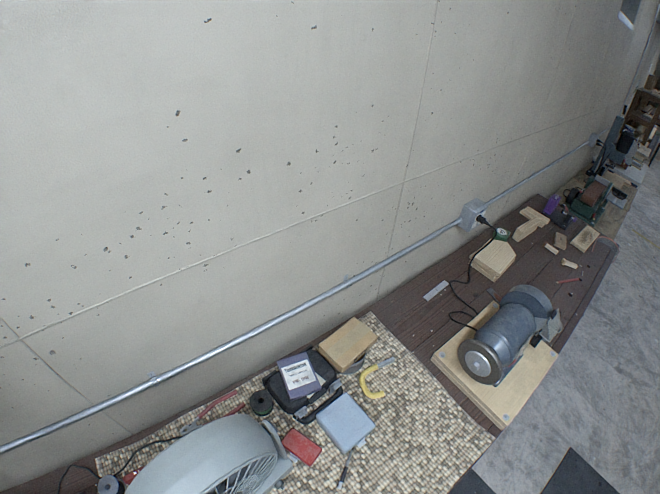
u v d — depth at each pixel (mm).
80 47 292
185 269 577
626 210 2151
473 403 853
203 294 643
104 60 318
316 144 603
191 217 527
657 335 2073
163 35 345
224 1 362
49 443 578
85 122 344
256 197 589
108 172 398
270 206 623
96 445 691
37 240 375
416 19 561
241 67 433
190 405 850
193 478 393
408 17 548
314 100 543
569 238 1489
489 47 747
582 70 1301
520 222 1570
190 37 366
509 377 876
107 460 658
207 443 443
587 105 1681
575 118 1624
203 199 522
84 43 293
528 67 934
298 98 521
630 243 3083
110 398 627
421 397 865
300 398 807
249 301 747
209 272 621
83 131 348
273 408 829
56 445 596
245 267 675
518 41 813
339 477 696
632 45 1838
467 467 705
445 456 732
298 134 565
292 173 609
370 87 599
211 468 413
